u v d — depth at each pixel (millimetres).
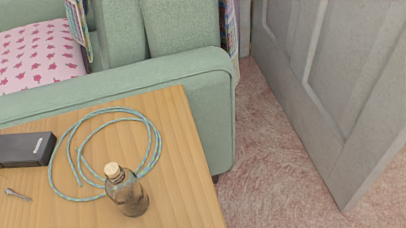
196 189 402
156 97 515
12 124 566
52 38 820
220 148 800
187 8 561
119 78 585
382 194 986
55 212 402
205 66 593
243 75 1397
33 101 570
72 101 572
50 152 456
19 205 413
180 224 375
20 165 445
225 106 676
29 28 865
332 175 952
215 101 649
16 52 796
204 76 597
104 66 693
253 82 1363
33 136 461
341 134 855
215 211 380
